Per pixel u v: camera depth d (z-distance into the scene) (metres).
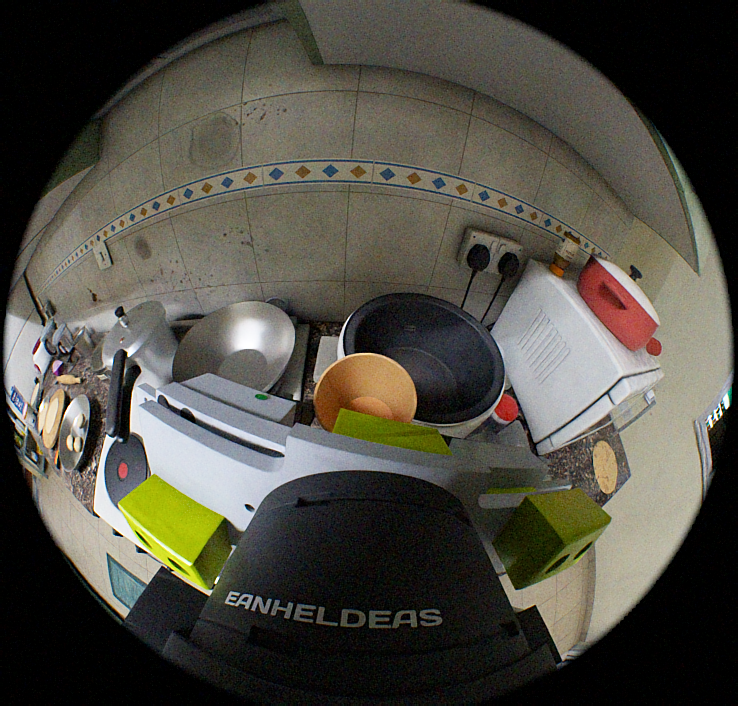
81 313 0.361
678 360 0.331
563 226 0.358
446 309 0.376
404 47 0.079
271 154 0.262
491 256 0.417
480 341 0.343
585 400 0.258
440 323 0.401
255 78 0.128
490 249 0.400
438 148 0.273
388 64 0.135
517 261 0.397
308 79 0.156
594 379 0.242
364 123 0.238
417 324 0.421
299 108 0.202
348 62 0.131
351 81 0.170
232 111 0.172
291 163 0.283
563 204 0.314
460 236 0.413
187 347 0.381
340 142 0.264
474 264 0.408
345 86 0.177
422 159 0.292
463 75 0.123
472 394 0.354
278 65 0.117
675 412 0.317
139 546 0.147
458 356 0.407
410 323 0.420
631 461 0.596
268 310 0.465
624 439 0.707
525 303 0.420
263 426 0.056
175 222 0.307
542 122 0.166
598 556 0.492
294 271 0.459
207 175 0.257
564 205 0.315
